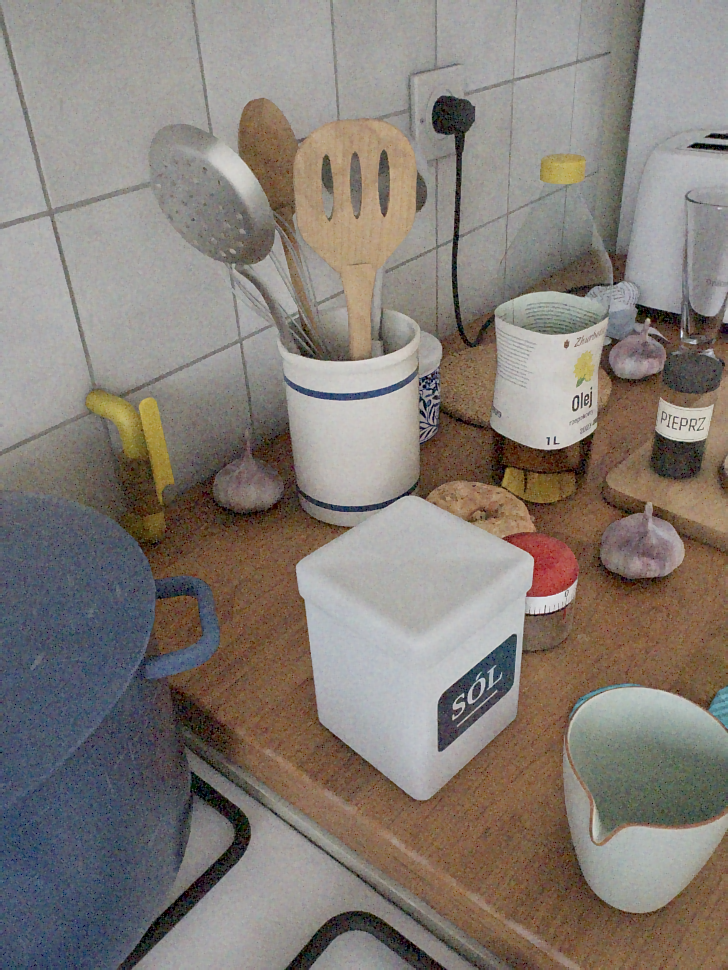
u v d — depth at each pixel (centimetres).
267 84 67.8
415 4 78.2
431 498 66.7
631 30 113.9
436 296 96.8
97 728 34.1
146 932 45.0
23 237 56.0
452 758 47.0
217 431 76.0
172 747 43.7
